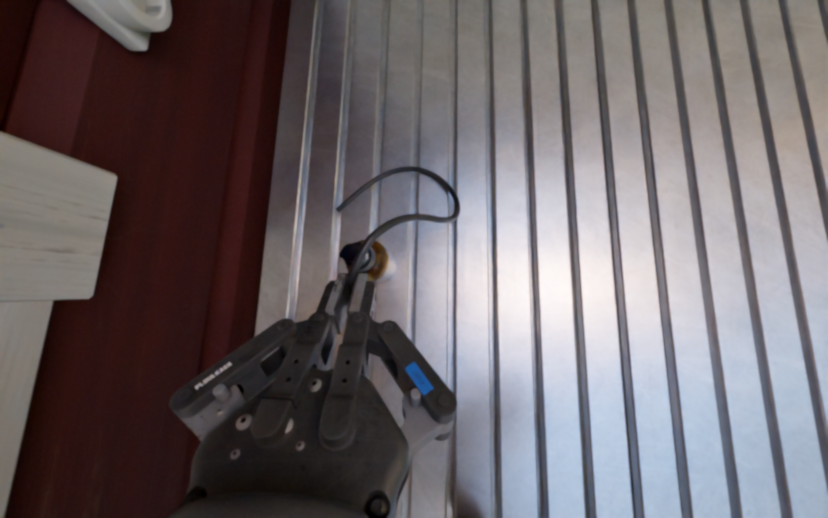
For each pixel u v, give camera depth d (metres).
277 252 0.323
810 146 0.317
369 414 0.120
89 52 0.253
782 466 0.267
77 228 0.231
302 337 0.151
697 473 0.268
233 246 0.454
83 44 0.251
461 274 0.309
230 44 0.425
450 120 0.351
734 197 0.313
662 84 0.332
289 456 0.108
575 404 0.283
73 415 0.246
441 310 0.304
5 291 0.192
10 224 0.194
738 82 0.328
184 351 0.358
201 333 0.384
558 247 0.308
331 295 0.178
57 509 0.237
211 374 0.133
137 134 0.294
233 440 0.112
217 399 0.128
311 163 0.338
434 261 0.312
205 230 0.387
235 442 0.111
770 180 0.308
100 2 0.238
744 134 0.318
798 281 0.292
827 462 0.268
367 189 0.329
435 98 0.344
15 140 0.195
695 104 0.326
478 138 0.333
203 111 0.378
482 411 0.286
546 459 0.277
